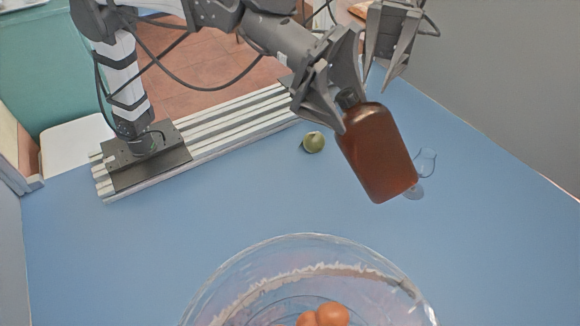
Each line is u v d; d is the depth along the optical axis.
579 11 0.659
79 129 1.580
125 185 0.789
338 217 0.783
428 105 1.067
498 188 0.840
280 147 0.939
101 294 0.660
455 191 0.834
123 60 0.619
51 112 1.610
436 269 0.696
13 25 1.315
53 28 1.395
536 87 0.793
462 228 0.762
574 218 0.778
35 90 1.510
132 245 0.734
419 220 0.777
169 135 0.891
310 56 0.413
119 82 0.658
